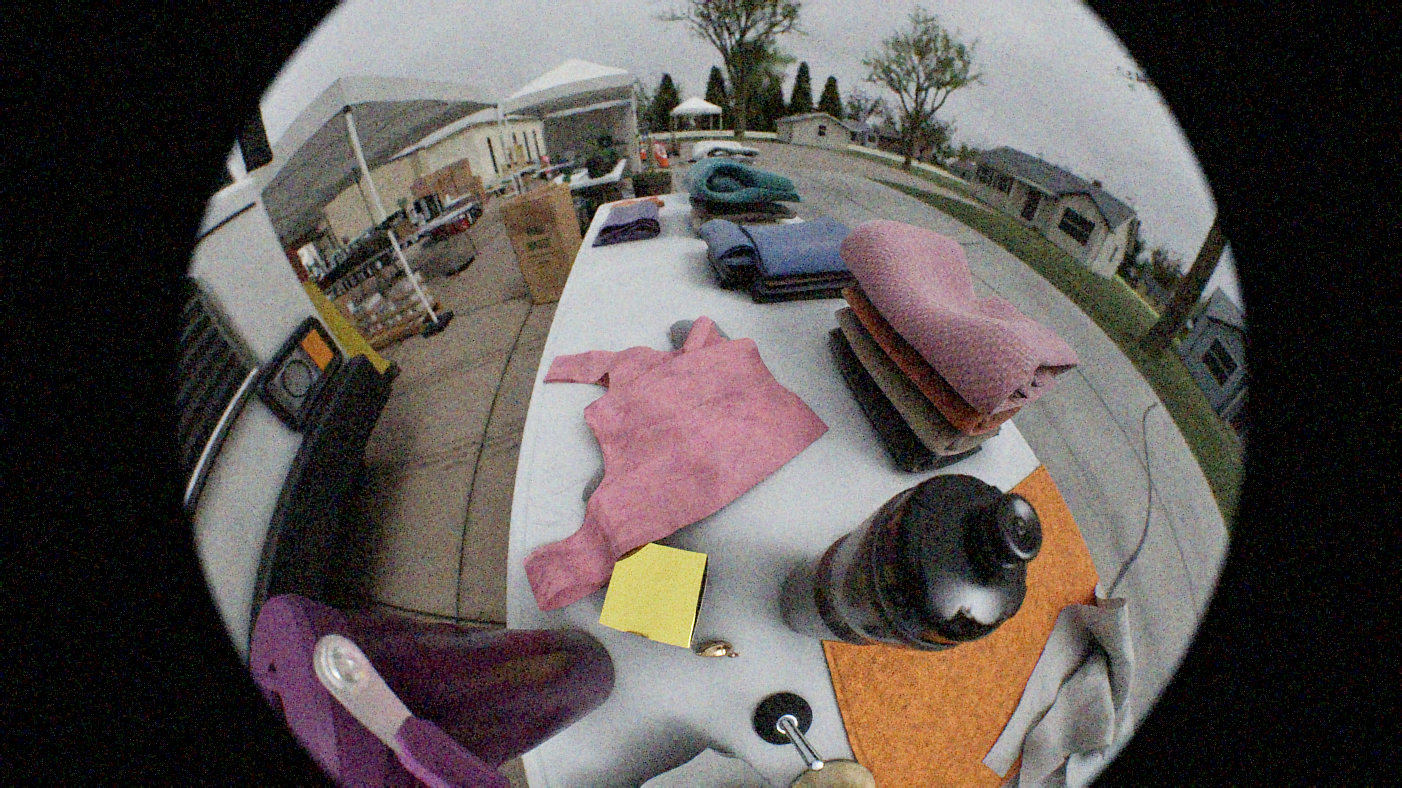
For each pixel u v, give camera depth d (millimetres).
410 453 1116
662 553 228
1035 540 50
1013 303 2211
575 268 674
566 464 323
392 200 6362
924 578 68
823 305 536
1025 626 155
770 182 654
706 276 608
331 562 611
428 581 730
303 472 346
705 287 576
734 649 202
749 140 22848
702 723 157
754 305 531
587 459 328
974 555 63
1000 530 55
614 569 220
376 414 728
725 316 507
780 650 199
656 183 3463
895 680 162
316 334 445
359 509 851
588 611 220
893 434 314
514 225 1475
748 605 228
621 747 136
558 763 115
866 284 295
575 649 153
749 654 198
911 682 157
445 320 1895
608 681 164
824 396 387
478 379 1471
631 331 485
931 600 63
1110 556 550
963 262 306
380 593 626
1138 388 1365
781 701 162
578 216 3657
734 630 214
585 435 350
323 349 482
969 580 62
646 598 203
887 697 153
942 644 64
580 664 141
